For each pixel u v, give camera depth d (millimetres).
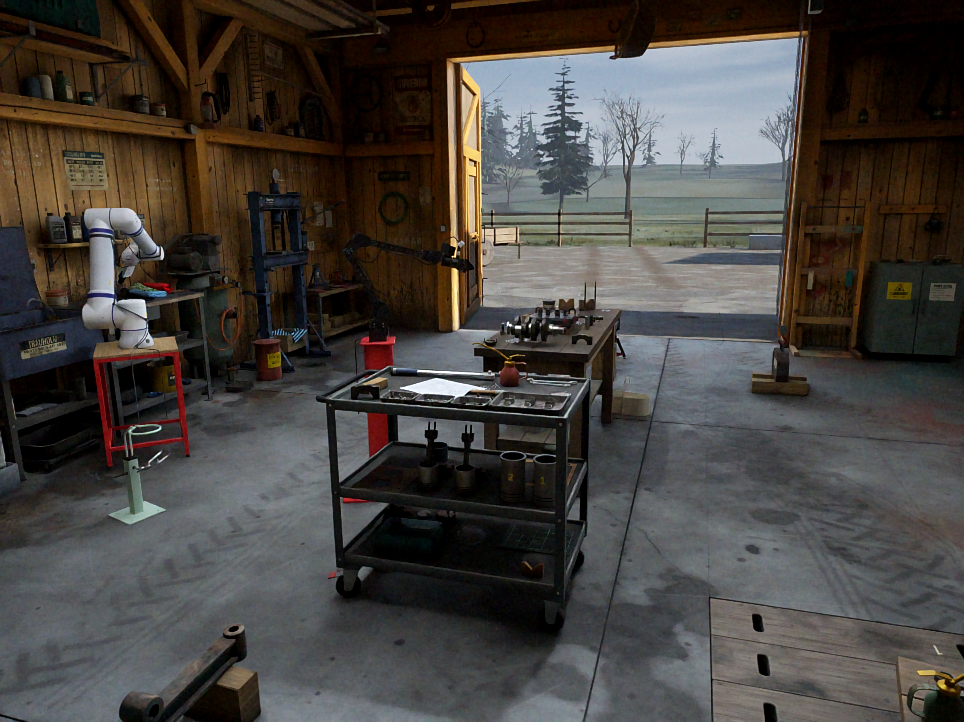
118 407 4712
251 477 4021
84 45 4516
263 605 2737
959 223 6764
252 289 7024
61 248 4890
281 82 7305
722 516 3453
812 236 7175
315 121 7859
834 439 4529
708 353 7090
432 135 8145
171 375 5224
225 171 6525
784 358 5530
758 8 6706
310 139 7658
